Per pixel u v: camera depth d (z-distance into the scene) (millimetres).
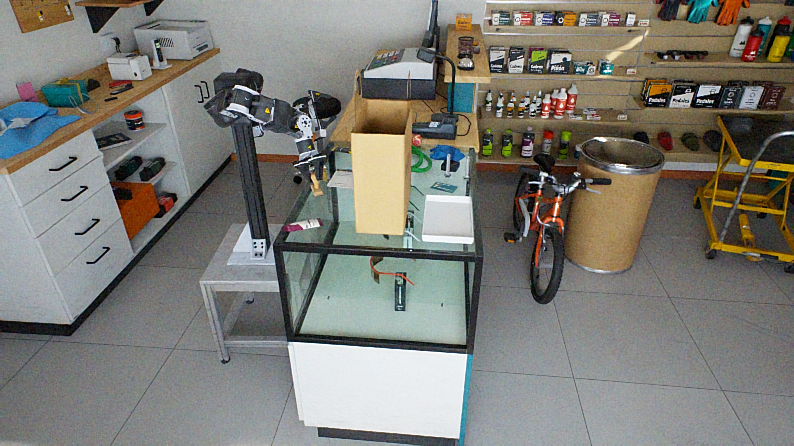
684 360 2319
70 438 1981
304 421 1903
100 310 2607
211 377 2229
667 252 3051
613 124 3715
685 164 3840
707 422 2042
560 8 3350
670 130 3700
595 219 2737
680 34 3366
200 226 3299
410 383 1742
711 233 2995
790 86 3473
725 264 2949
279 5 3526
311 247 1482
